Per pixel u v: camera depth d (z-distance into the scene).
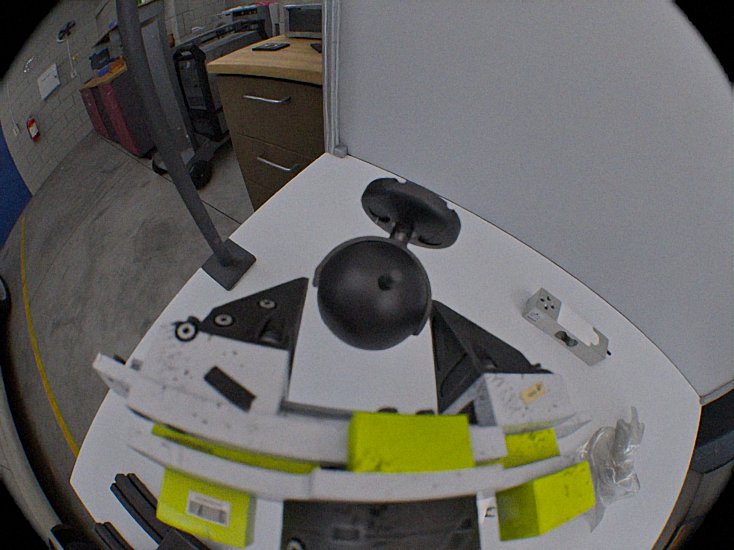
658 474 0.192
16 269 1.075
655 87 0.111
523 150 0.309
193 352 0.069
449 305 0.361
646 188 0.211
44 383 0.751
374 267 0.118
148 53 0.819
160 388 0.056
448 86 0.299
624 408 0.282
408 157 0.433
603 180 0.256
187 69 1.112
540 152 0.295
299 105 0.588
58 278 1.122
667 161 0.161
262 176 0.922
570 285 0.389
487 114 0.301
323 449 0.058
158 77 1.000
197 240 1.324
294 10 0.571
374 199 0.137
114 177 1.615
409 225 0.142
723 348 0.159
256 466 0.058
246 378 0.068
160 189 1.518
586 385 0.307
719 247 0.132
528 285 0.384
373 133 0.431
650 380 0.301
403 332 0.123
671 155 0.150
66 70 1.026
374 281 0.115
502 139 0.316
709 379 0.212
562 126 0.247
